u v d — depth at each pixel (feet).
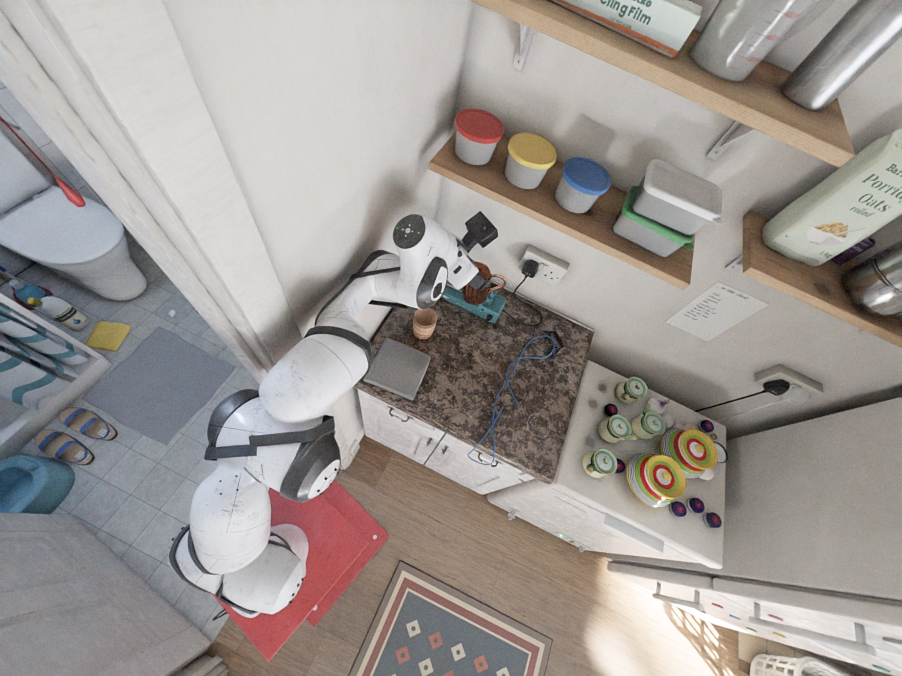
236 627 4.666
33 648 2.858
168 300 6.534
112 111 0.793
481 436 3.410
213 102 1.011
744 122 1.676
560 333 4.162
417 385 3.484
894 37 1.488
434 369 3.640
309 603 3.066
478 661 4.969
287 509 3.353
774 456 3.900
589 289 3.812
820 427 3.584
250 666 4.522
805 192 2.375
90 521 4.877
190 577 2.040
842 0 1.719
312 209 1.692
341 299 2.119
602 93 2.401
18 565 3.474
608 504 3.541
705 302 3.353
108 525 4.894
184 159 0.957
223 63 0.986
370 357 1.902
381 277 2.305
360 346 1.810
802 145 1.656
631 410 4.094
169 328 6.301
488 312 3.895
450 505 5.846
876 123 1.994
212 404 5.861
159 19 0.764
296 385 1.601
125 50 0.737
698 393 4.422
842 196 2.024
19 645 2.801
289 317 1.852
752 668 5.522
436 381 3.583
